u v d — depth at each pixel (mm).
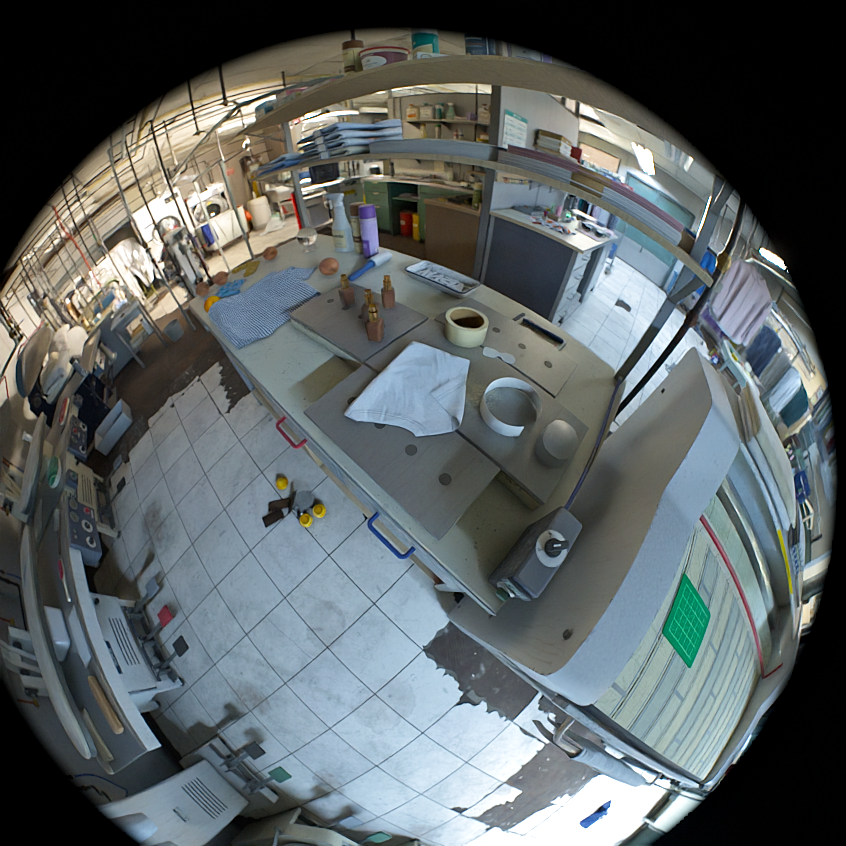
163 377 2011
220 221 2796
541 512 475
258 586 1281
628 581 268
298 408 588
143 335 1967
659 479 323
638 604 254
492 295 749
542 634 369
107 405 1738
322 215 2825
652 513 295
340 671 1112
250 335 696
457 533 470
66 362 923
